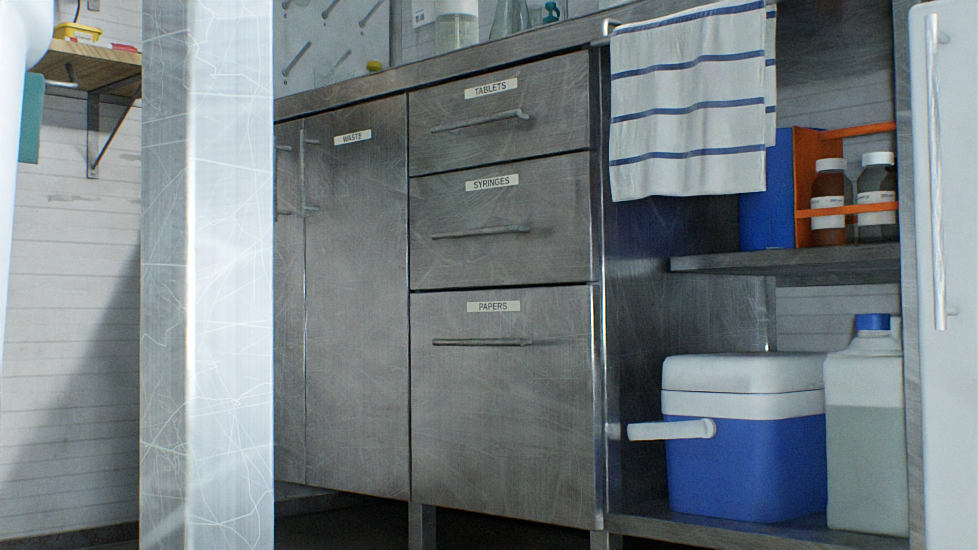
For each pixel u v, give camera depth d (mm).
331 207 2058
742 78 1369
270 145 399
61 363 2168
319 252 2081
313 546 2174
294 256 2139
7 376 2092
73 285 2192
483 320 1761
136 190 2299
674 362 1591
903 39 1304
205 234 378
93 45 1953
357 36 2720
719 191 1390
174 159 381
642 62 1480
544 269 1670
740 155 1371
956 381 1181
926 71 1172
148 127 395
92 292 2220
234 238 386
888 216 1554
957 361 1181
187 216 375
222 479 378
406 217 1905
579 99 1630
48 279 2157
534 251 1686
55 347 2161
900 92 1304
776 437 1494
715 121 1391
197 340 374
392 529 2347
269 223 397
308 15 2615
